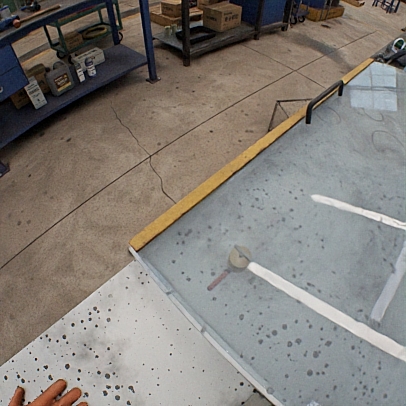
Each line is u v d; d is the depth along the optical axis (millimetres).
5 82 1115
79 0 1121
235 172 393
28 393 258
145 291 361
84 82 1694
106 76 1740
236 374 298
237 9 2243
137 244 327
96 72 1783
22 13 1154
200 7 2745
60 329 320
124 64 1835
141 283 367
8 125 1472
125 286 364
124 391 280
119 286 363
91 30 2377
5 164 1506
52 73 1462
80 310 339
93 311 340
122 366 300
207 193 370
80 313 337
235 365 220
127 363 302
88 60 1591
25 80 1209
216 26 2307
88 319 333
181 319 340
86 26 2906
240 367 218
